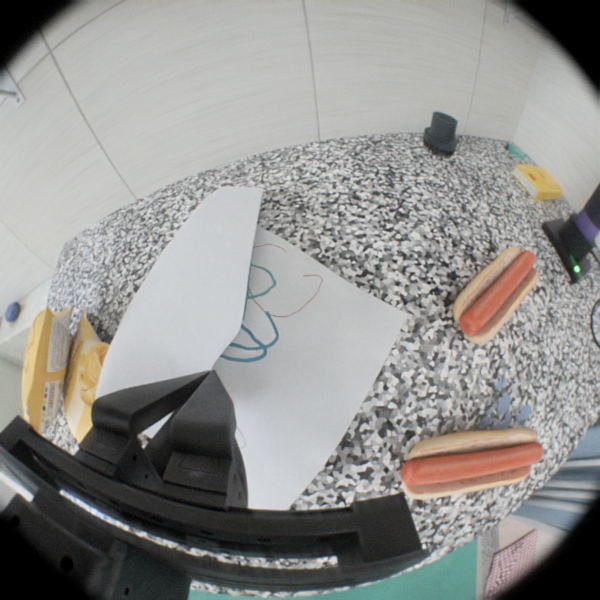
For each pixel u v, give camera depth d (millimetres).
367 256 221
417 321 188
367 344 181
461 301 157
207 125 264
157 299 156
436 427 147
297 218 252
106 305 237
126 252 271
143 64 153
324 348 173
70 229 311
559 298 166
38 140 150
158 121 233
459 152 293
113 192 296
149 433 157
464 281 197
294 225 248
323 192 267
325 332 179
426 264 210
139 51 134
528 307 172
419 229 229
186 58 169
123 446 56
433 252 215
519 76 167
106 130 208
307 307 186
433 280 202
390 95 263
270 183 286
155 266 176
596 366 112
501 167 274
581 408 101
